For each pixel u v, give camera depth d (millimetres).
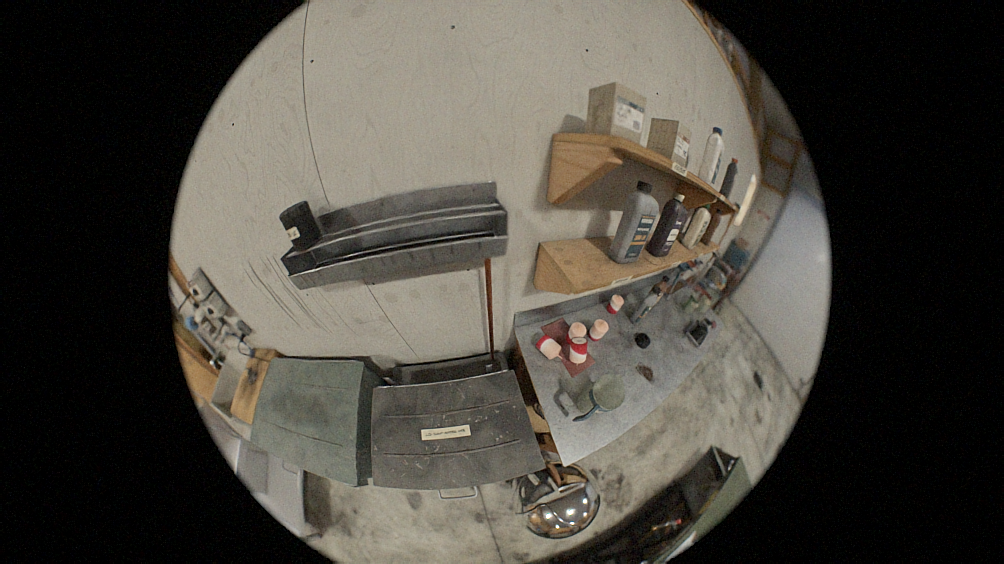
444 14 105
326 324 500
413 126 255
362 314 519
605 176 421
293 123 136
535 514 269
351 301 472
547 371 619
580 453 367
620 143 178
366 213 329
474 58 190
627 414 441
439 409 492
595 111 225
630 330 736
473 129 291
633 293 936
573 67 218
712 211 640
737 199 746
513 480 595
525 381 1172
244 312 296
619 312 829
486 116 278
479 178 363
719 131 198
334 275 276
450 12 104
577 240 533
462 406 508
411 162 300
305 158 198
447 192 359
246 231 187
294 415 297
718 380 913
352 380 512
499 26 143
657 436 775
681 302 848
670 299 878
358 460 288
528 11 117
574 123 313
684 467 438
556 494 319
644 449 729
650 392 484
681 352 587
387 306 526
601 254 475
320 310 452
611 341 701
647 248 501
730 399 666
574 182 305
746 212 1099
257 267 258
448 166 328
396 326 600
